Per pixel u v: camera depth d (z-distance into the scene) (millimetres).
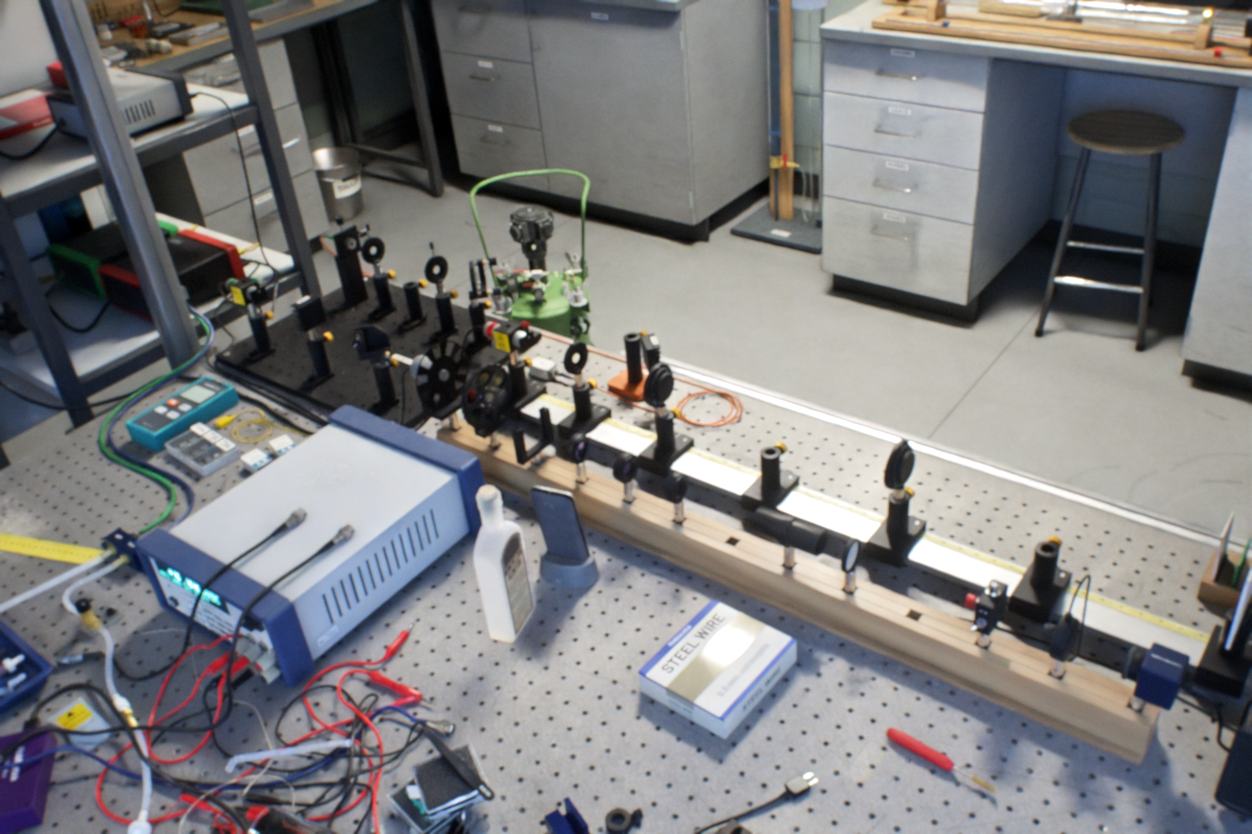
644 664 1187
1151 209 3066
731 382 1639
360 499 1308
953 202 3226
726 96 3948
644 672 1137
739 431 1532
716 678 1122
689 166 3893
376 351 1563
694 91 3781
